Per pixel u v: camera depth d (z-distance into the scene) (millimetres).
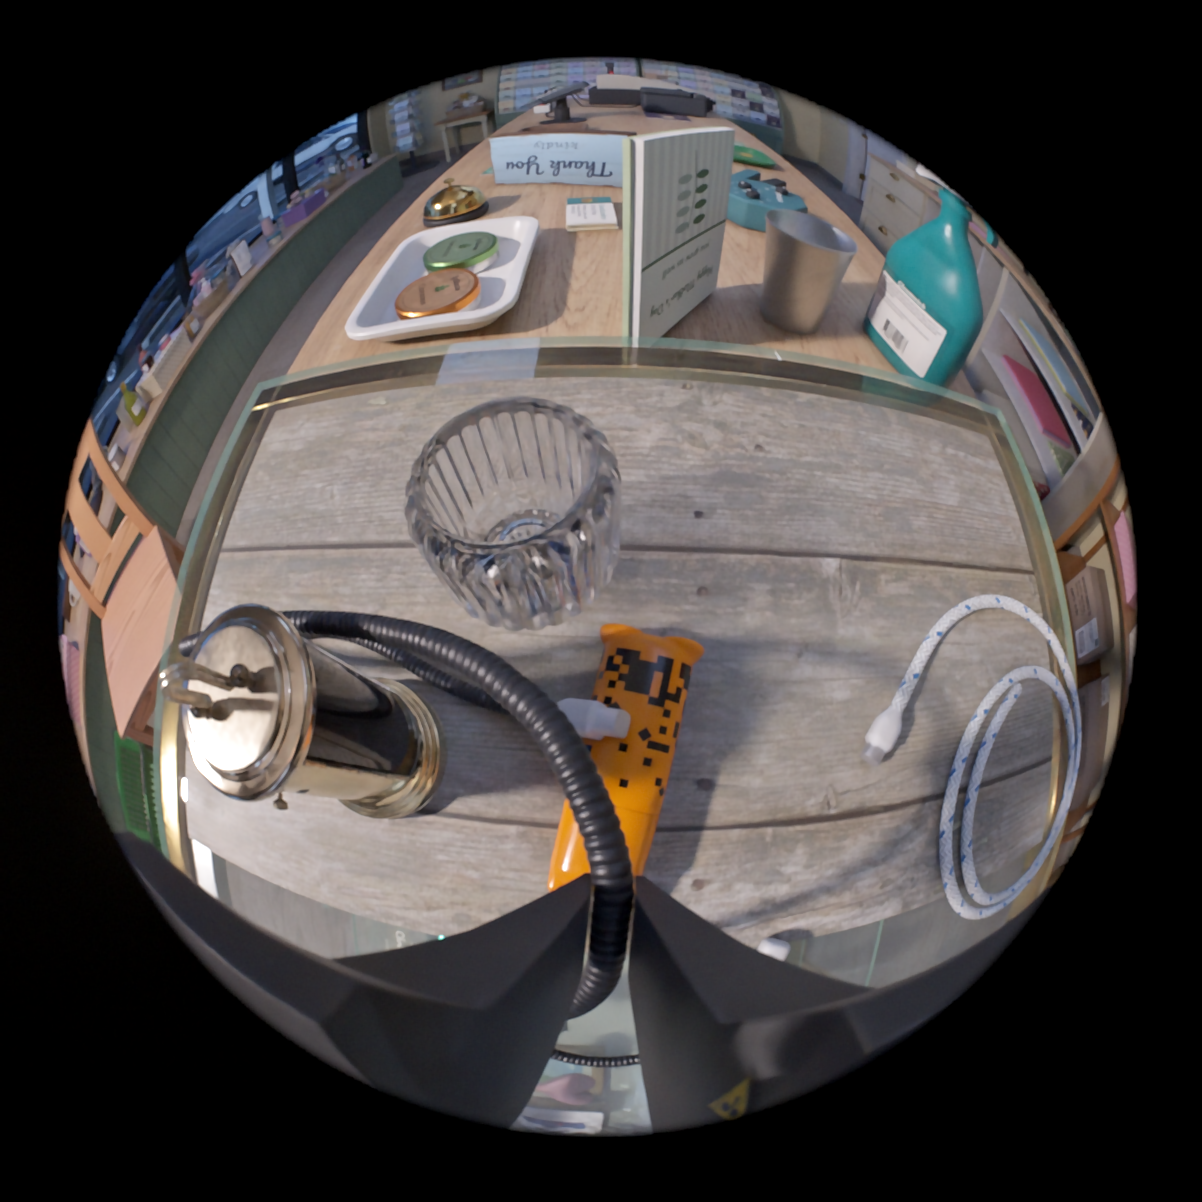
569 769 81
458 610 211
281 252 1585
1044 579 220
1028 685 186
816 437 243
